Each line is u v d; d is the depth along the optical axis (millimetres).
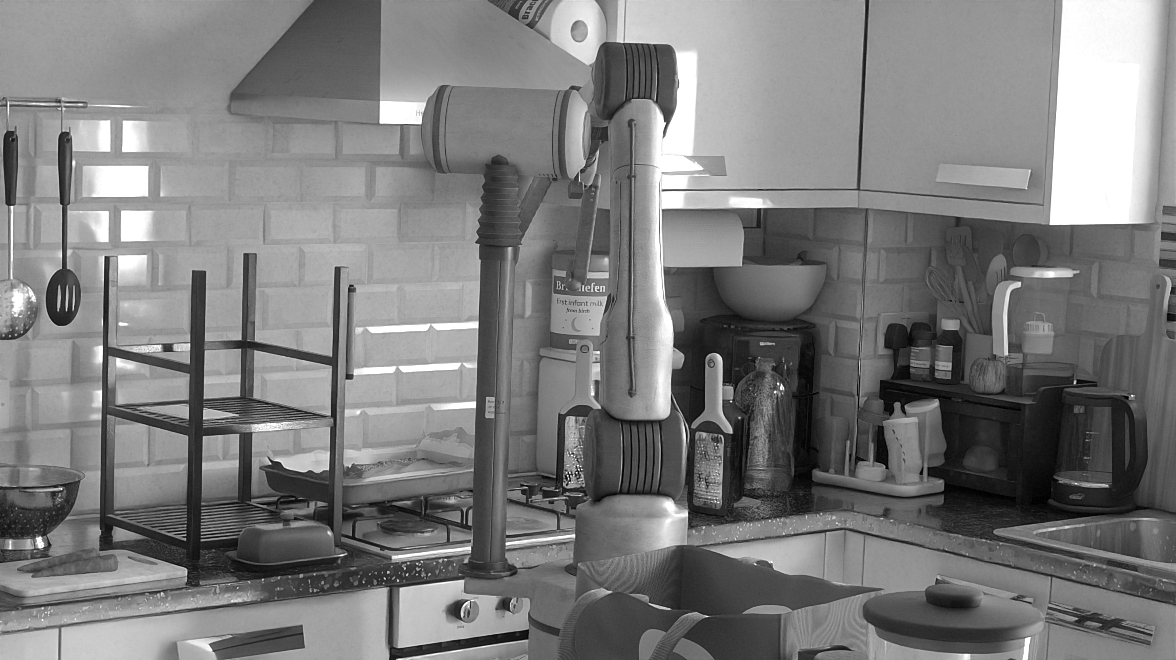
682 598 3012
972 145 4829
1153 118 4854
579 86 4252
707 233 4969
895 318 5181
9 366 4247
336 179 4632
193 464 3995
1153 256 4893
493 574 3742
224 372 4527
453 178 4804
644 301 3746
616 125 3792
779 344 5016
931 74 4903
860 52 5031
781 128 4913
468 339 4868
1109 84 4758
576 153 3694
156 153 4386
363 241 4688
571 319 4890
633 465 3716
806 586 2876
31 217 4247
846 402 5174
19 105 4164
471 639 4253
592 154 4298
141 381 4418
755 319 5111
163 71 4385
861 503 4815
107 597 3741
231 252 4506
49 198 4263
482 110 3695
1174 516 4787
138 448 4424
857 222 5129
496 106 3695
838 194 5034
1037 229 5115
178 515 4271
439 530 4311
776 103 4898
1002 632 1968
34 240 4256
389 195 4712
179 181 4420
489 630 4214
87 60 4289
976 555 4492
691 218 4964
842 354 5179
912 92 4944
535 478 4965
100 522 4235
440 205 4793
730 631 2695
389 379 4757
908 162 4959
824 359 5219
